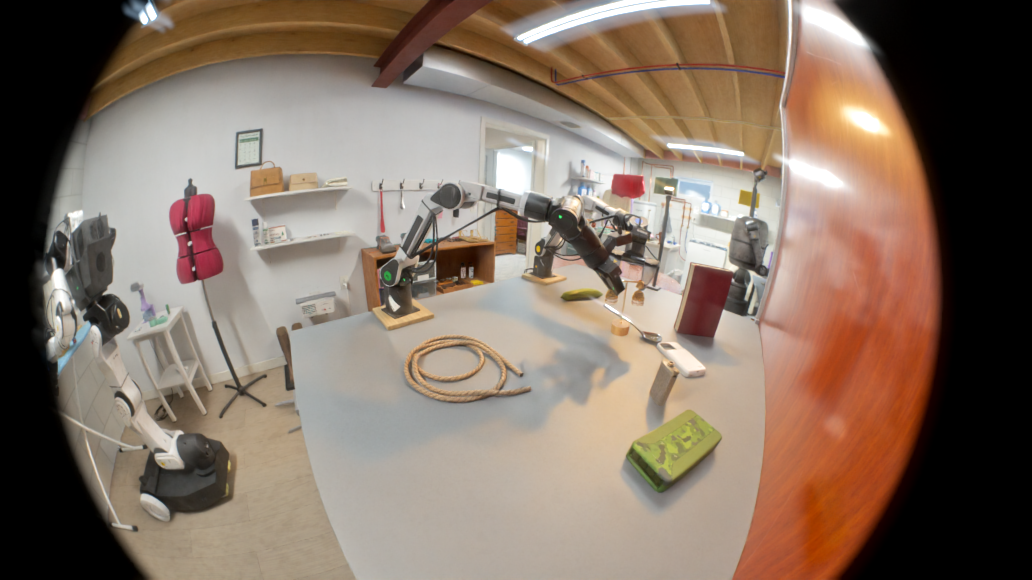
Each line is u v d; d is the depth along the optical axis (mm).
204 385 1284
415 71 1438
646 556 179
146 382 839
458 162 2330
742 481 231
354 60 1408
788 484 134
